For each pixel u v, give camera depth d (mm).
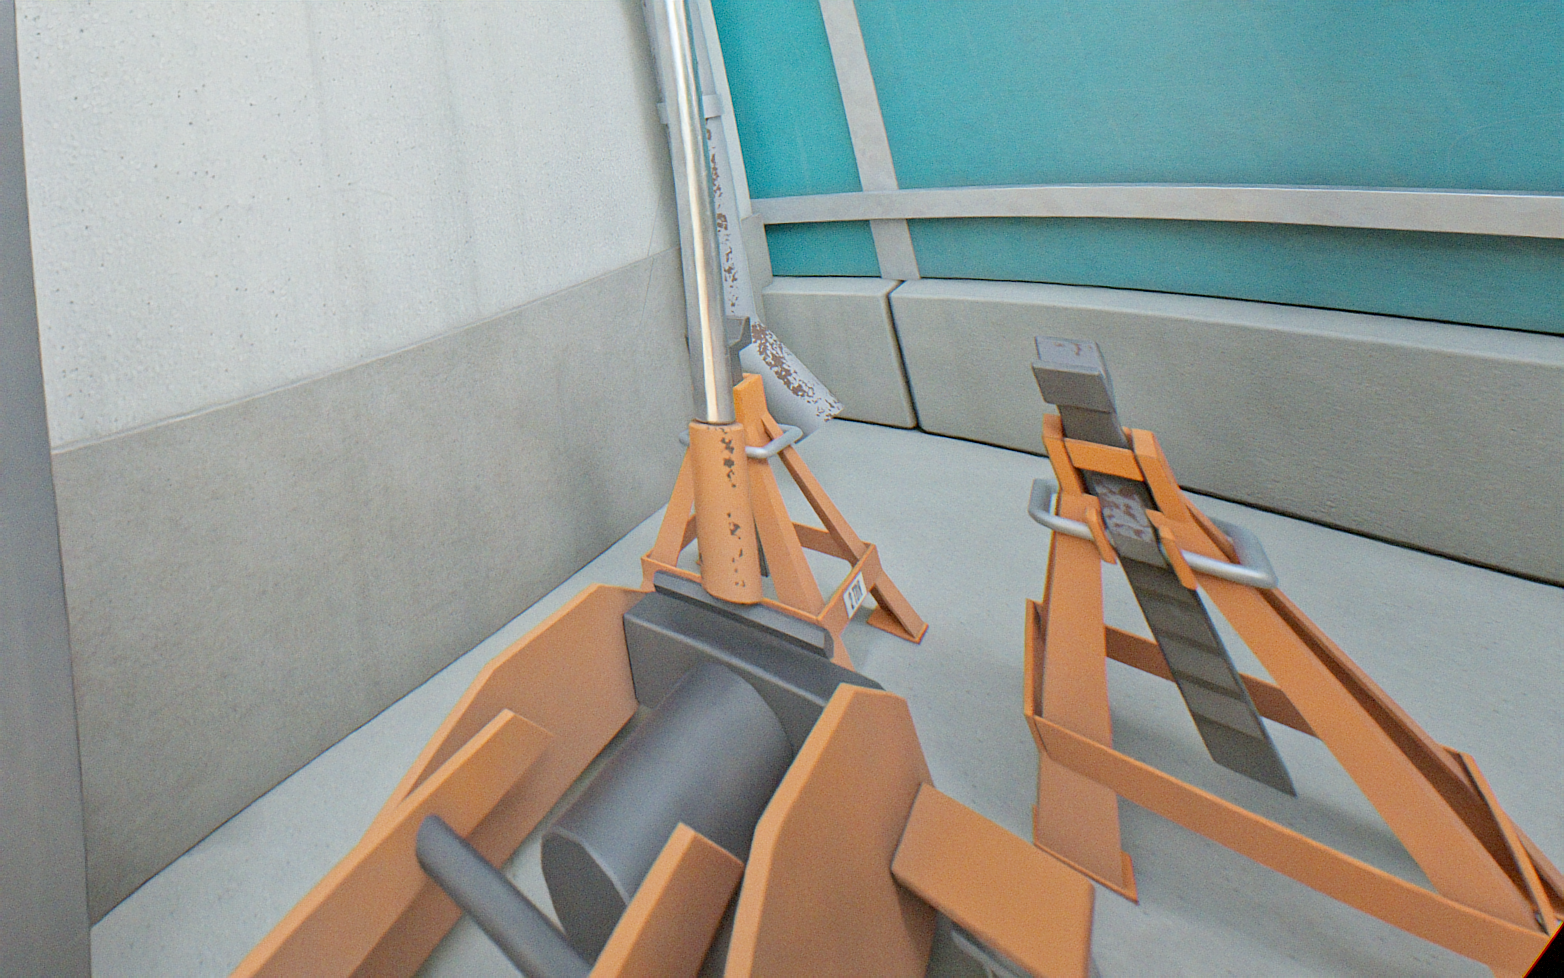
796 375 922
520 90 957
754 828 437
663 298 1020
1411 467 736
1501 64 755
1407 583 698
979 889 396
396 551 682
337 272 737
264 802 552
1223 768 530
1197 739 549
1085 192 921
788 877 357
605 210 1004
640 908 342
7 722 385
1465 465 718
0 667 391
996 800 506
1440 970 427
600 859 392
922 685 593
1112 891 459
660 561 698
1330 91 816
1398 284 790
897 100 1122
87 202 619
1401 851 484
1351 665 476
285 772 571
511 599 745
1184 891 460
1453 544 724
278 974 342
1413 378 734
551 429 835
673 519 704
